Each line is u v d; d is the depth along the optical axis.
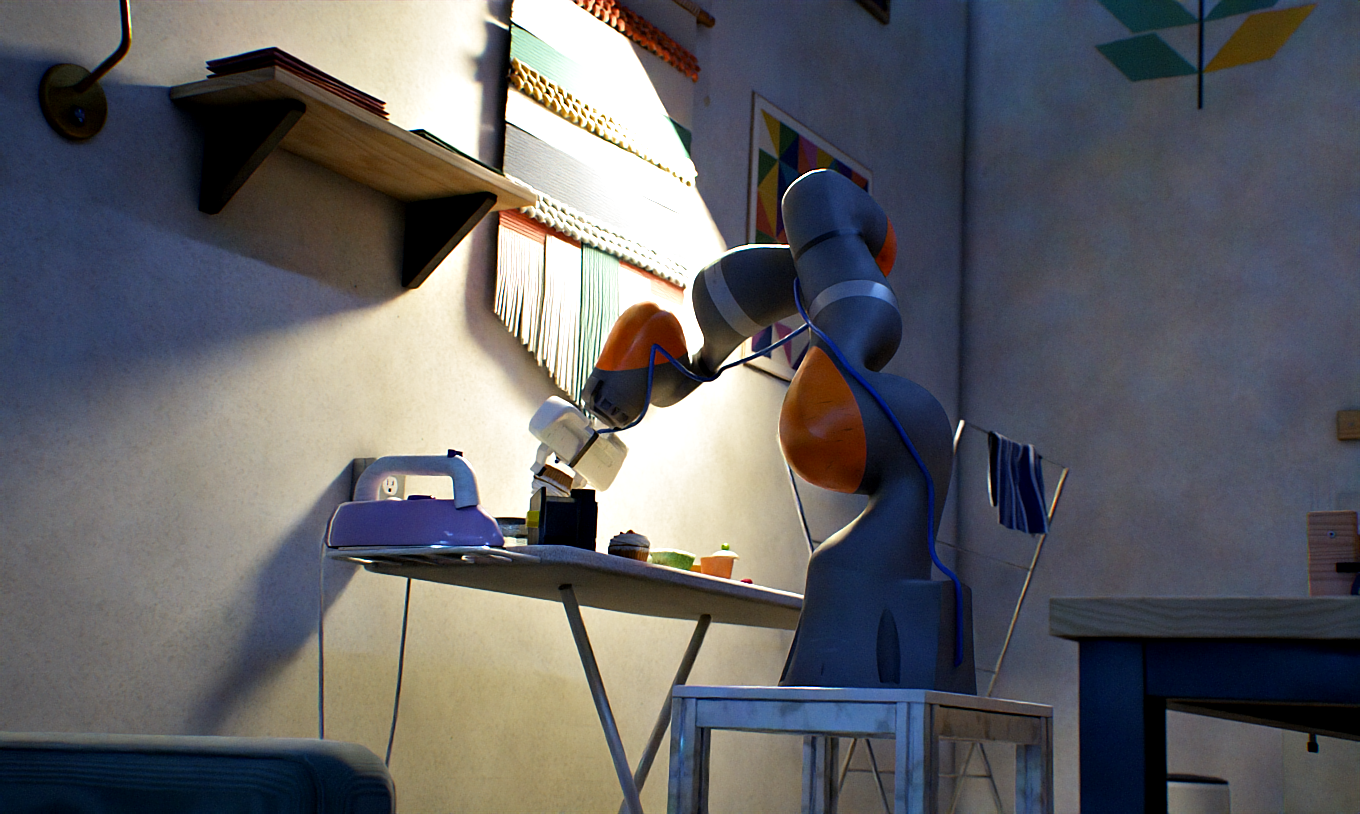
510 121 3.235
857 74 4.535
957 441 3.652
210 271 2.630
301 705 2.739
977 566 4.879
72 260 2.426
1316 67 4.644
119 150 2.504
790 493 4.112
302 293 2.788
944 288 4.938
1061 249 4.912
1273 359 4.567
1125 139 4.873
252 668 2.657
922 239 4.828
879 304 2.601
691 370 2.964
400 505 2.537
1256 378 4.580
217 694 2.598
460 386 3.104
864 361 2.546
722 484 3.851
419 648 2.976
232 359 2.656
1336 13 4.643
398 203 2.993
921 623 2.371
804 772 2.663
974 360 4.989
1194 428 4.639
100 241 2.467
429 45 3.088
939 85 4.979
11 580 2.319
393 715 2.754
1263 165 4.668
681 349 2.929
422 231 2.984
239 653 2.637
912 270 4.762
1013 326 4.946
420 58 3.065
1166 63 4.850
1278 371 4.556
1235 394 4.600
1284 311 4.574
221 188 2.601
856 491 2.489
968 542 4.905
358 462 2.856
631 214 3.561
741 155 4.001
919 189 4.828
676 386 2.945
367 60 2.950
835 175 2.737
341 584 2.825
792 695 2.301
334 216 2.859
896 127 4.721
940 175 4.954
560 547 2.514
